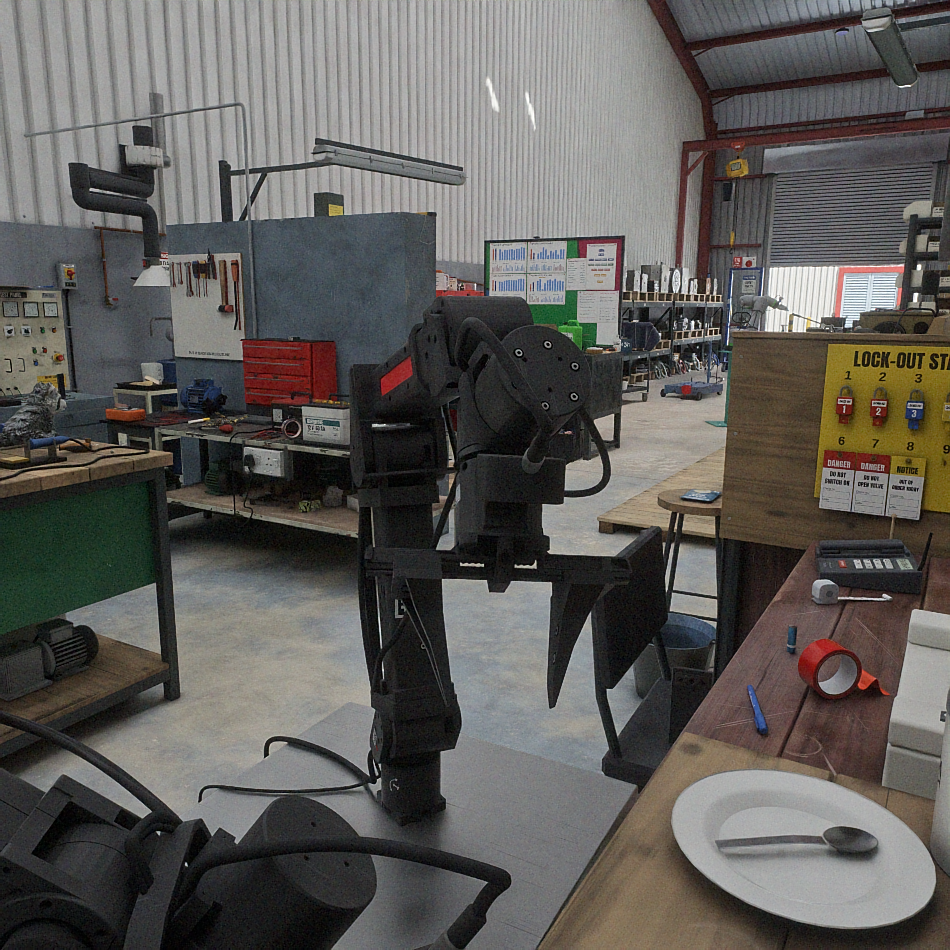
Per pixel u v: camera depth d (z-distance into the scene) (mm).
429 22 9314
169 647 2787
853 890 636
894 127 15245
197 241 4966
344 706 1059
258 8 7232
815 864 665
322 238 4482
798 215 18077
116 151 6212
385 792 832
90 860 356
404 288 4265
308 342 4348
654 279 15120
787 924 610
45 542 2405
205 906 346
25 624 2381
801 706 1283
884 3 14563
